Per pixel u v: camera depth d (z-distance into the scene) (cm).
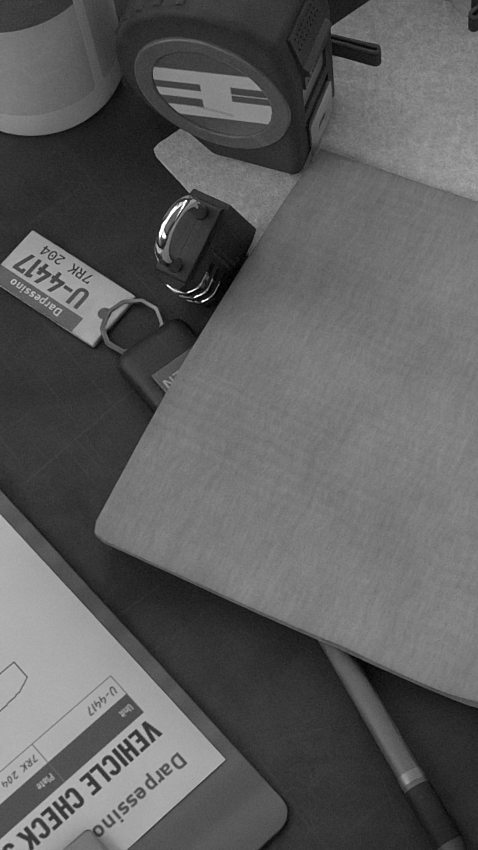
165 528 68.3
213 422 69.9
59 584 69.3
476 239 74.4
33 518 71.1
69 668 67.7
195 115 75.4
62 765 66.0
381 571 67.8
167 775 65.5
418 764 64.8
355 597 67.2
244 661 67.7
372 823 64.5
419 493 69.3
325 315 72.9
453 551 68.2
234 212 71.6
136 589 69.4
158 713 66.6
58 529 70.8
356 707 66.1
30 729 66.8
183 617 68.7
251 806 64.8
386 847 64.1
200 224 70.7
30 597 69.2
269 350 71.8
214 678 67.5
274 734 66.3
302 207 75.7
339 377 71.4
